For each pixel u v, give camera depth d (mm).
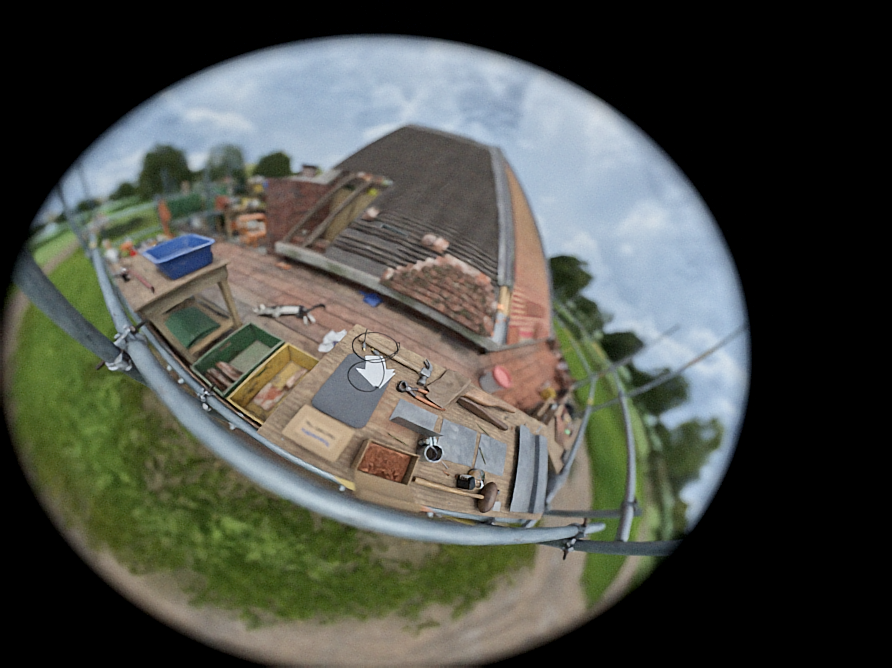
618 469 4977
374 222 1915
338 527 2113
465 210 1758
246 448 202
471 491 438
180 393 204
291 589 959
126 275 395
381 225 1901
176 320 947
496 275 1861
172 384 205
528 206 2031
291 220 1887
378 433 502
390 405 572
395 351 727
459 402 629
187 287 610
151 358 207
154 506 1059
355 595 1098
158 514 994
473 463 509
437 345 2058
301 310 1651
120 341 166
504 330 1922
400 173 1742
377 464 406
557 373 2898
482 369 2077
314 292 2032
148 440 1712
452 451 520
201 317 1077
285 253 2093
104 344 131
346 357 633
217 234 2227
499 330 1885
